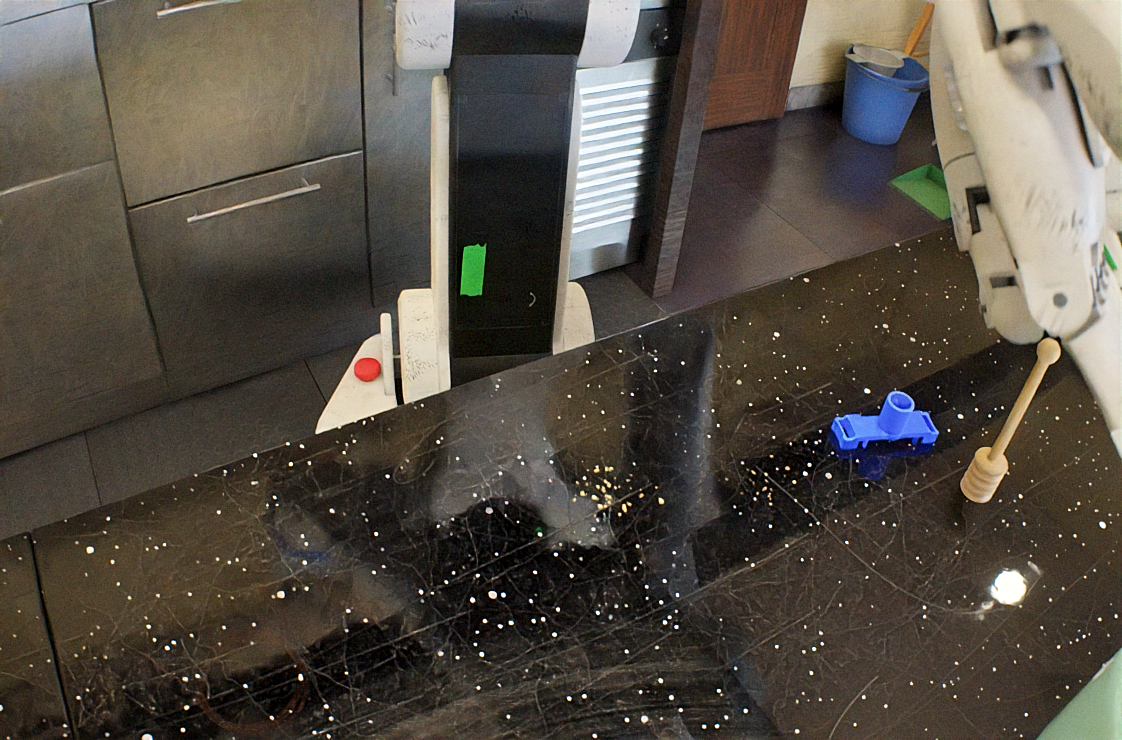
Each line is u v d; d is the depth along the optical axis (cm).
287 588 39.2
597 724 35.9
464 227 82.2
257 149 143.5
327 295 171.1
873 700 37.5
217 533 41.0
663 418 50.0
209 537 40.8
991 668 38.9
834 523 45.3
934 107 29.4
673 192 194.4
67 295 138.4
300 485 43.9
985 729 36.4
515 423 48.6
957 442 50.6
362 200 162.1
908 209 261.0
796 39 277.8
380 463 45.6
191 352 160.9
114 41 117.5
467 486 45.0
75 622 36.0
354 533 42.1
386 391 127.7
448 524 43.1
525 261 85.9
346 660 36.9
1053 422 52.8
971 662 39.2
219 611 37.8
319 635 37.6
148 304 151.4
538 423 48.8
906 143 297.3
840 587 42.2
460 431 47.8
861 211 256.3
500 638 38.6
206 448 165.3
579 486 45.7
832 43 295.8
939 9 19.8
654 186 201.1
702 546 43.5
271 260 158.9
